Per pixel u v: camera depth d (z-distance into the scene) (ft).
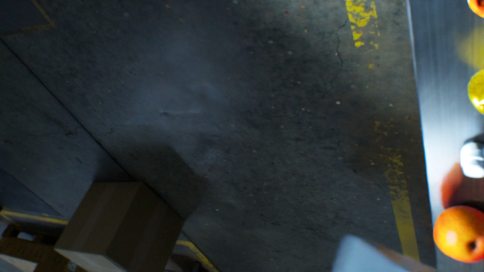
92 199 9.710
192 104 6.407
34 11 5.872
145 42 5.646
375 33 4.389
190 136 7.146
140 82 6.393
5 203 14.277
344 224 7.832
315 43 4.743
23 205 13.757
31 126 8.861
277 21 4.673
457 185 1.820
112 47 5.952
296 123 5.964
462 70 1.359
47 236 15.664
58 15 5.785
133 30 5.537
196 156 7.615
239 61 5.357
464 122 1.528
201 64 5.632
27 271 16.997
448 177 1.797
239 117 6.283
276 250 9.881
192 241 11.272
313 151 6.356
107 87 6.788
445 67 1.370
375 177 6.368
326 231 8.291
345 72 4.935
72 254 9.067
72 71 6.750
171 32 5.340
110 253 8.439
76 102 7.479
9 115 8.785
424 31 1.293
